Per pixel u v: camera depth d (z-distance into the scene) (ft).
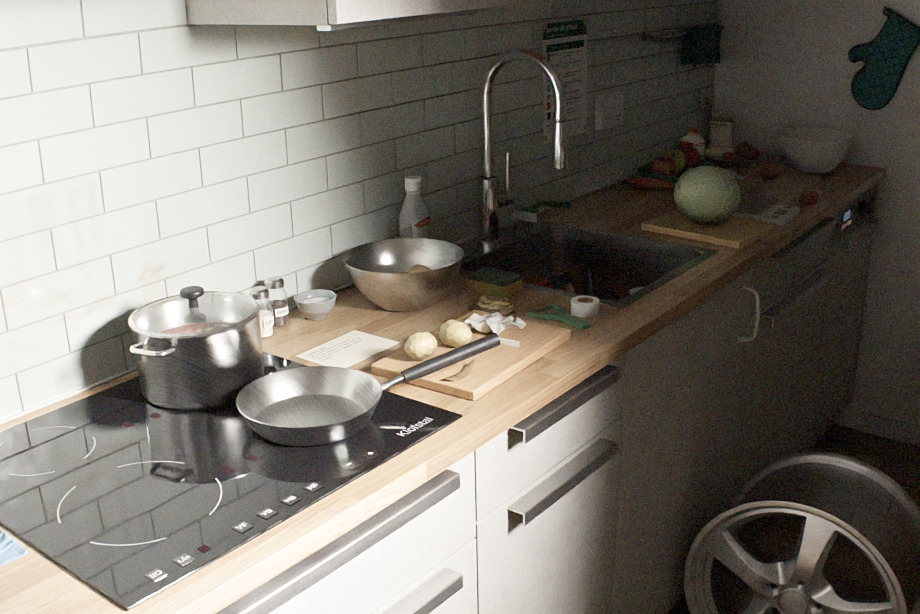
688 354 6.729
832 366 9.795
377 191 6.772
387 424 4.737
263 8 4.904
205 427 4.740
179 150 5.417
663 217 7.949
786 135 9.985
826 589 6.501
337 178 6.444
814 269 8.697
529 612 5.639
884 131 9.763
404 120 6.851
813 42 9.955
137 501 4.090
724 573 7.449
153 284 5.449
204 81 5.458
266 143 5.910
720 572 7.401
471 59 7.315
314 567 3.904
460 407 4.930
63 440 4.620
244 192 5.848
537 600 5.687
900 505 6.716
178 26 5.257
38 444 4.580
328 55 6.168
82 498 4.110
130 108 5.111
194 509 4.030
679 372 6.664
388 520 4.230
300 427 4.415
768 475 7.282
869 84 9.585
